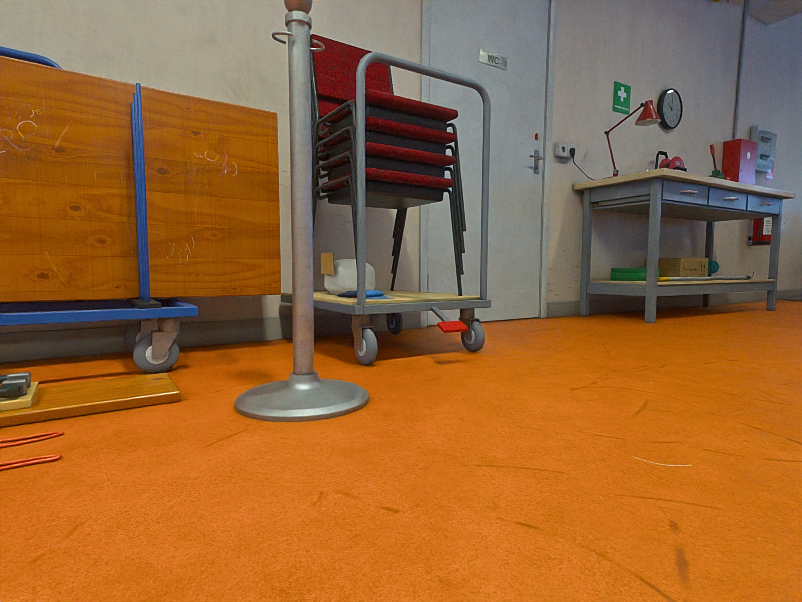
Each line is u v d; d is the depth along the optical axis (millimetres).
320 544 562
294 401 1052
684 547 566
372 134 1669
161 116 1611
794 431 977
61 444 886
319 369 1519
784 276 5171
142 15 1815
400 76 2439
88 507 655
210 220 1708
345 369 1520
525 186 2986
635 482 731
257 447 861
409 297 1773
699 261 3499
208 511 639
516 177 2938
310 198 1117
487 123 1779
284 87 2117
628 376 1445
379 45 2363
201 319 1984
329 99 2021
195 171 1674
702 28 3967
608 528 602
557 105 3095
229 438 907
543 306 3124
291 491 693
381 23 2362
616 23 3364
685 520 626
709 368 1575
